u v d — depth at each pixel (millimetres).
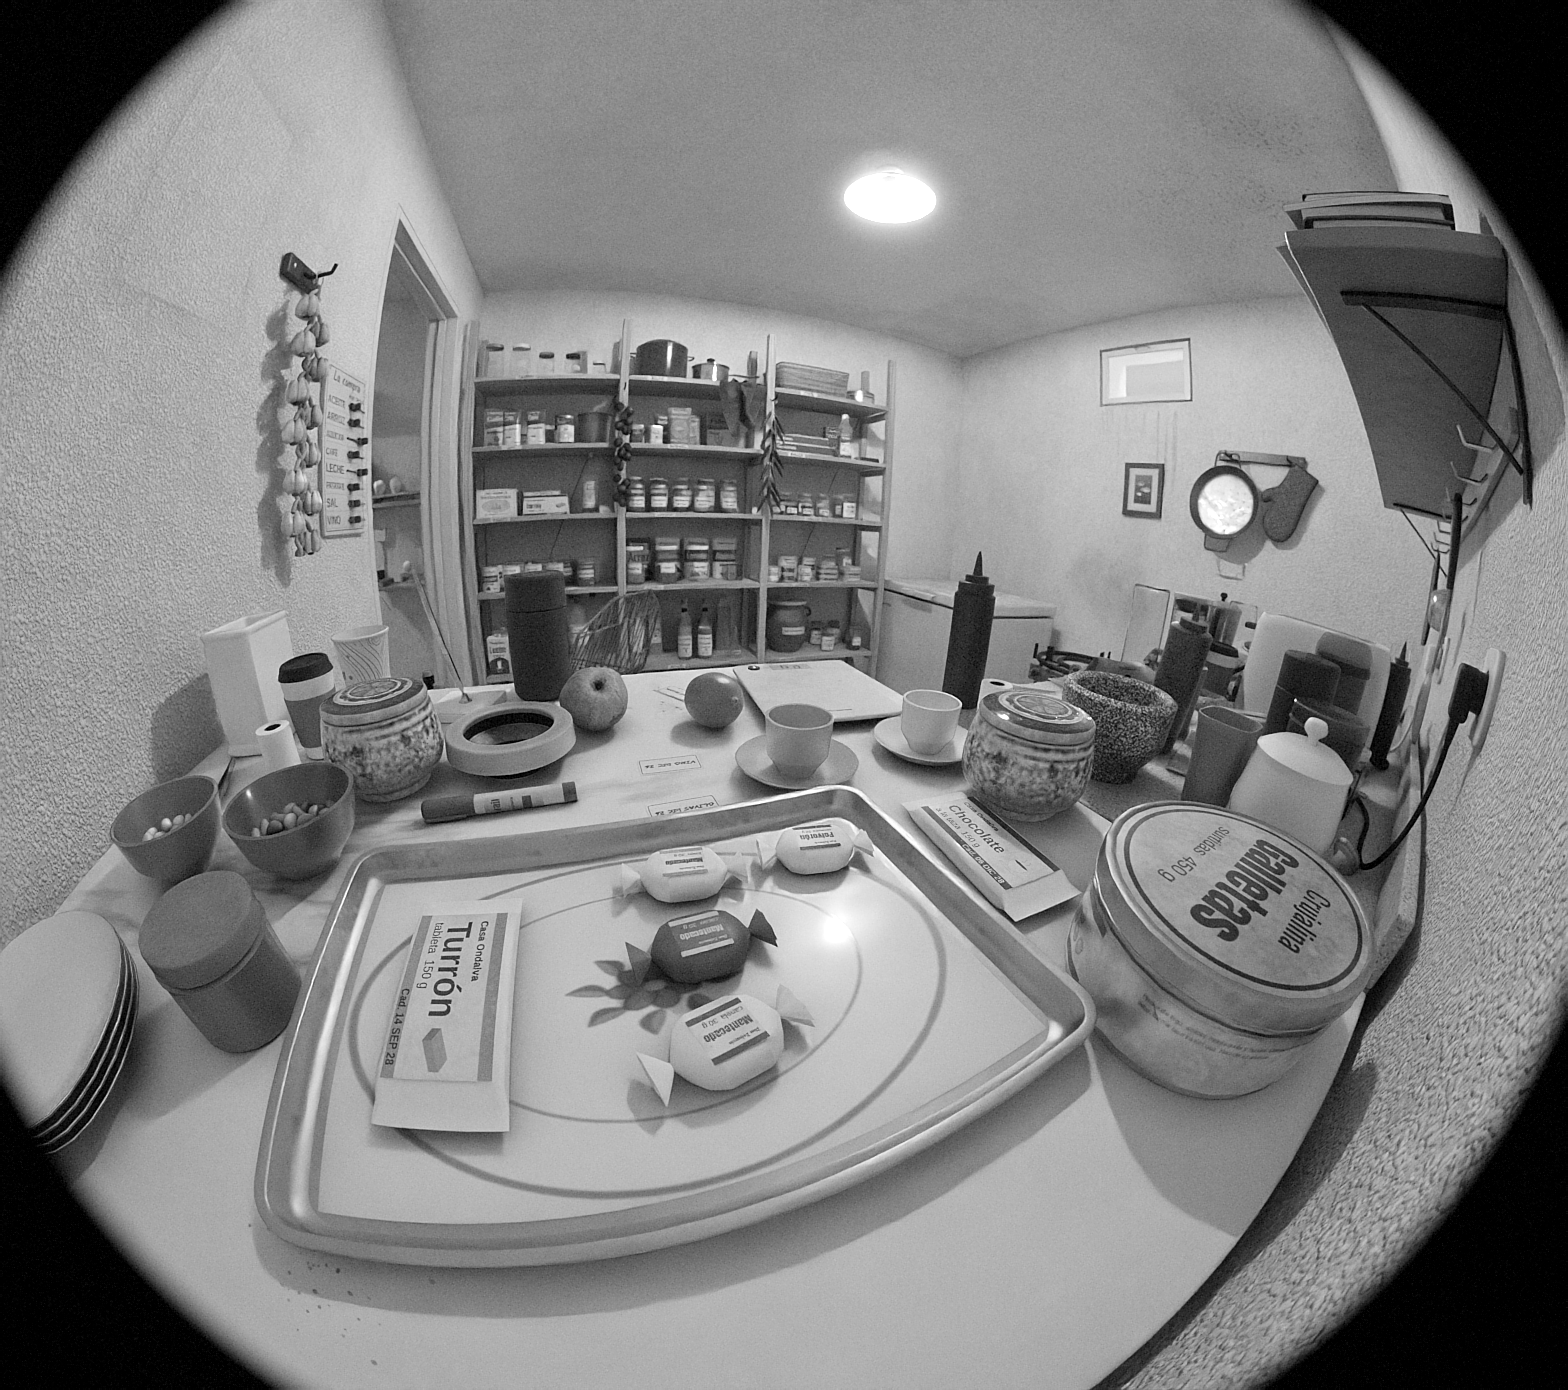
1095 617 2052
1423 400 161
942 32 397
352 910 221
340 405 680
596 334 1922
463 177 831
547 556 2187
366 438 797
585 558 2120
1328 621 1015
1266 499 1155
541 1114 144
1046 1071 168
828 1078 176
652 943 252
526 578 542
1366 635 873
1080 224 1002
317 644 699
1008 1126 144
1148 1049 150
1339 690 347
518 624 557
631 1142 140
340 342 629
